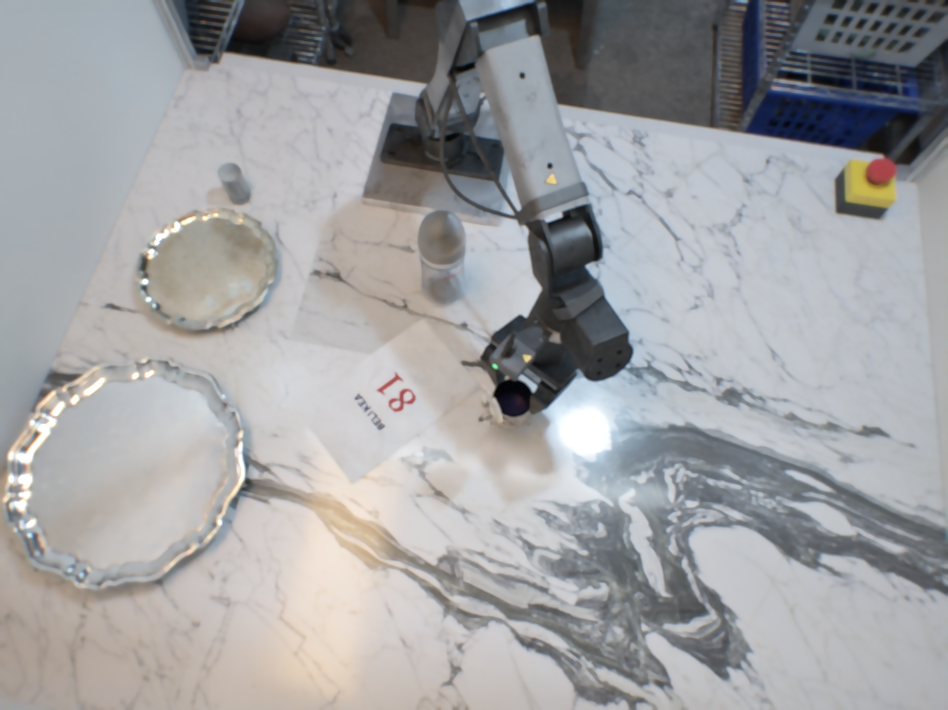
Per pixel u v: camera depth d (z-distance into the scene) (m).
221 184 1.110
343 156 1.137
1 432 0.907
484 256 1.072
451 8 0.708
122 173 1.072
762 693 0.846
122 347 0.998
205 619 0.861
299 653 0.849
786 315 1.047
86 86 0.957
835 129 2.166
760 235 1.100
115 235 1.068
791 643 0.869
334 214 1.094
